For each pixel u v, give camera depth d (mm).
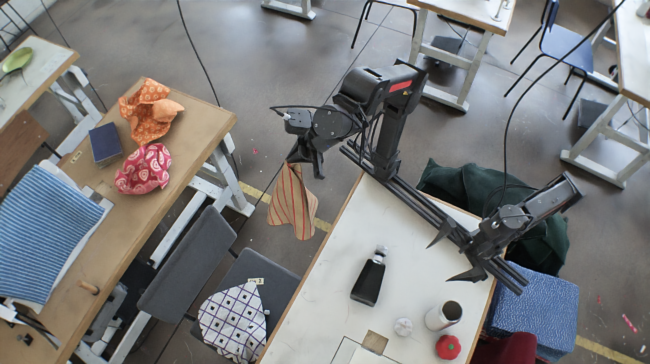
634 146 1797
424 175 1599
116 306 1181
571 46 2069
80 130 1945
